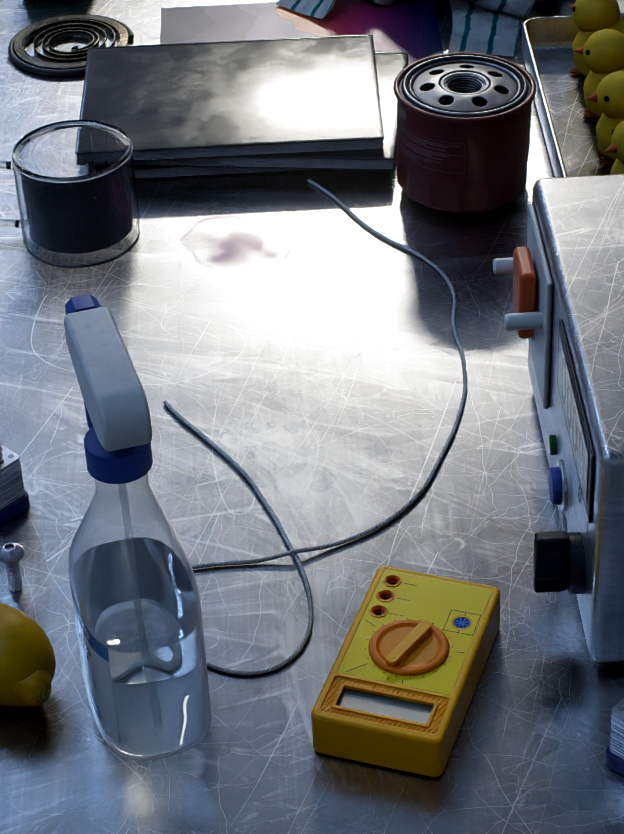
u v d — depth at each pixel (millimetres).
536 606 1216
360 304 1467
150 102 1649
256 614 1220
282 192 1590
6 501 1289
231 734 1144
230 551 1265
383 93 1665
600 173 1588
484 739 1134
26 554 1270
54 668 1160
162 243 1540
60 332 1454
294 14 1822
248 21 1815
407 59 1722
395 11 1819
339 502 1297
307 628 1205
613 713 1092
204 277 1502
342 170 1612
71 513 1299
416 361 1411
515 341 1425
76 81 1743
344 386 1392
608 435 1094
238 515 1291
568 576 1171
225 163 1602
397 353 1419
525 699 1157
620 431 1096
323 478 1316
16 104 1715
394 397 1380
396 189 1587
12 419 1377
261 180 1605
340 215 1561
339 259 1514
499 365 1404
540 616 1209
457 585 1190
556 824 1084
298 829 1089
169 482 1319
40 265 1523
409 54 1755
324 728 1116
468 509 1287
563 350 1185
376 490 1305
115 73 1690
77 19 1819
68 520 1294
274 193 1589
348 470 1322
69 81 1743
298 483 1313
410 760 1109
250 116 1625
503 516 1280
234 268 1510
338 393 1386
